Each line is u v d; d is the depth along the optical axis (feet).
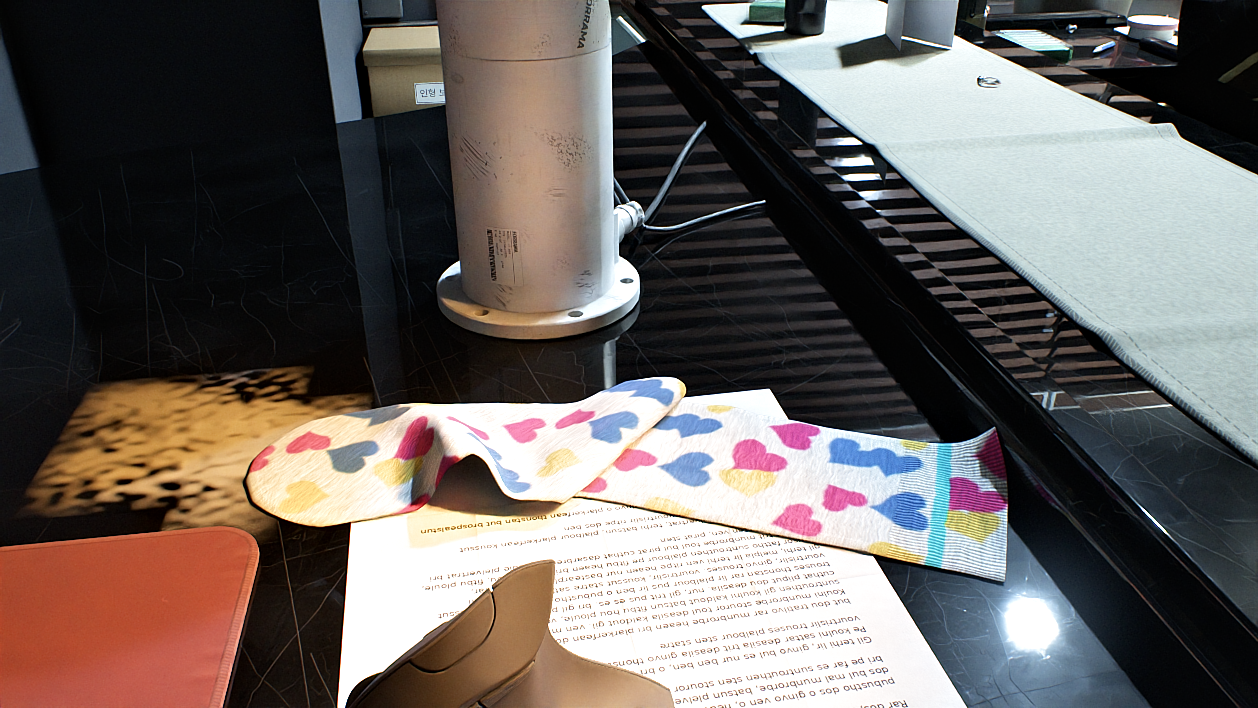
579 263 1.950
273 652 1.232
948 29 3.759
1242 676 1.089
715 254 2.299
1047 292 1.922
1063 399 1.514
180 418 1.703
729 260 2.268
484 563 1.369
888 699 1.158
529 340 1.939
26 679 1.181
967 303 1.803
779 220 2.481
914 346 1.813
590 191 1.904
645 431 1.612
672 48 3.851
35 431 1.671
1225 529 1.306
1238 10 3.882
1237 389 1.604
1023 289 1.946
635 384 1.703
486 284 1.967
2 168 4.597
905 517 1.442
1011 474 1.545
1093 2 6.272
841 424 1.672
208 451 1.615
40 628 1.254
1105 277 1.980
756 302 2.078
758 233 2.408
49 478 1.554
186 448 1.623
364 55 6.249
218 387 1.792
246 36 4.954
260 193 2.680
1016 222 2.239
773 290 2.128
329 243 2.373
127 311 2.063
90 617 1.270
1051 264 2.037
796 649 1.227
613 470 1.543
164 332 1.980
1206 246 2.112
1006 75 3.419
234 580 1.329
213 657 1.209
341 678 1.191
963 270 2.026
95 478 1.553
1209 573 1.173
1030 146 2.722
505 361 1.868
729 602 1.299
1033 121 2.933
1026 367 1.600
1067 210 2.302
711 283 2.161
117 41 4.877
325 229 2.451
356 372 1.836
